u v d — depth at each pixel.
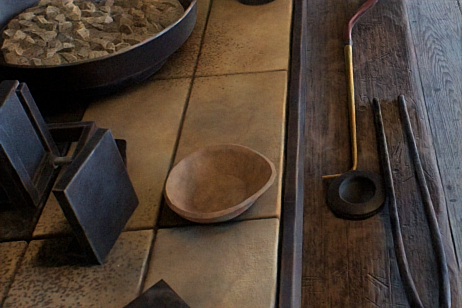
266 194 0.597
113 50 0.690
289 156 0.643
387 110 0.764
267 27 0.816
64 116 0.691
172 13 0.751
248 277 0.528
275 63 0.756
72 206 0.492
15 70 0.643
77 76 0.649
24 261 0.546
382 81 0.807
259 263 0.538
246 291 0.518
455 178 1.832
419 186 0.647
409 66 0.833
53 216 0.583
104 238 0.538
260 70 0.747
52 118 0.689
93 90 0.712
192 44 0.789
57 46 0.700
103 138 0.526
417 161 0.675
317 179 0.681
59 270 0.536
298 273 0.563
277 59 0.762
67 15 0.737
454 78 2.190
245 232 0.564
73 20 0.726
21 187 0.573
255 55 0.769
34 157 0.603
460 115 2.042
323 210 0.648
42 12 0.750
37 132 0.609
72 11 0.738
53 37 0.700
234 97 0.709
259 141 0.653
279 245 0.567
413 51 0.865
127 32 0.713
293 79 0.740
